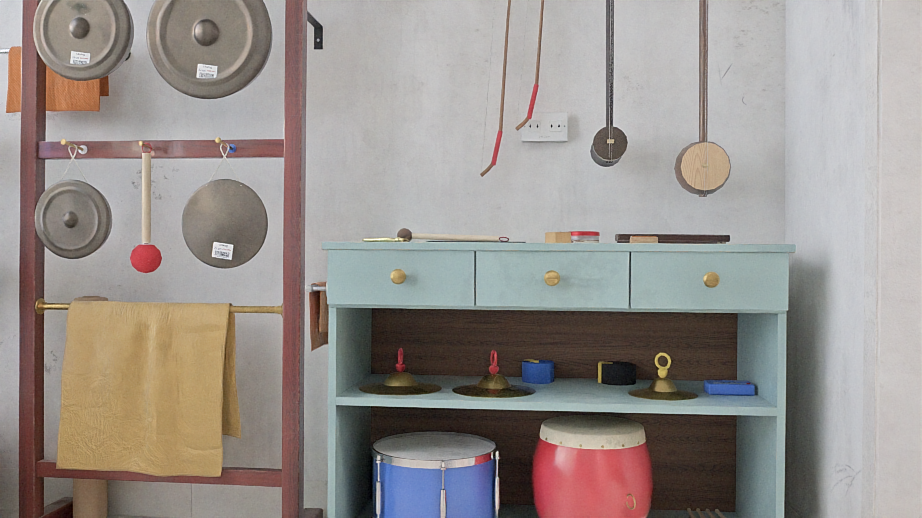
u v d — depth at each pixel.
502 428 2.174
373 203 2.217
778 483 1.742
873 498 1.505
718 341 2.118
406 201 2.208
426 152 2.203
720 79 2.125
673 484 2.129
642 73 2.145
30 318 2.081
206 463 2.037
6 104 2.245
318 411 2.232
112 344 2.052
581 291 1.765
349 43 2.224
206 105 2.264
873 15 1.522
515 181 2.179
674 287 1.745
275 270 2.245
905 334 1.497
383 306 1.829
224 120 2.259
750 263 1.729
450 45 2.196
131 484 2.283
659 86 2.141
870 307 1.530
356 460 2.045
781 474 1.742
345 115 2.225
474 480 1.874
